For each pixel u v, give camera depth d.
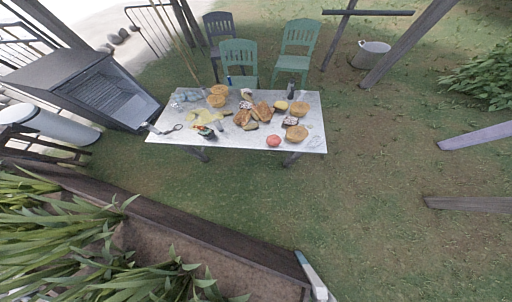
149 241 0.861
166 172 1.504
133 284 0.578
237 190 1.376
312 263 1.078
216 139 0.864
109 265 0.687
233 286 0.740
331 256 1.091
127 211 0.913
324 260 1.082
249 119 0.931
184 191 1.395
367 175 1.390
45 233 0.538
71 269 0.764
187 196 1.370
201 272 0.775
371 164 1.444
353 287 1.002
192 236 0.836
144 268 0.598
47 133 1.398
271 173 1.445
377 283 1.007
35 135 1.707
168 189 1.412
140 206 1.075
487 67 1.617
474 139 1.258
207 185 1.414
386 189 1.318
